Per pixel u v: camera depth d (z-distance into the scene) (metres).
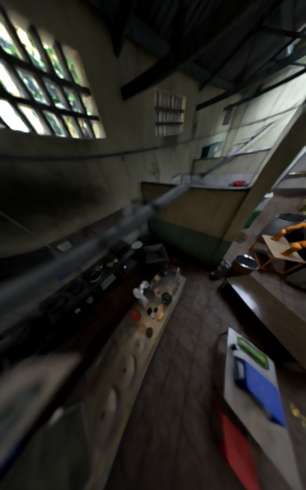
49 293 2.239
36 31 1.468
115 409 1.241
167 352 2.103
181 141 3.895
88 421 1.312
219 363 1.997
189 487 1.561
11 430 0.479
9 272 1.408
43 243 1.871
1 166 1.419
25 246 1.745
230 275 2.987
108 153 2.146
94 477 1.181
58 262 0.538
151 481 1.588
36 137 1.517
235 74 4.695
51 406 1.969
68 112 1.683
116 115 2.086
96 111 1.901
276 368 1.989
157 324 1.721
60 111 1.633
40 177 1.612
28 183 1.561
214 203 2.156
